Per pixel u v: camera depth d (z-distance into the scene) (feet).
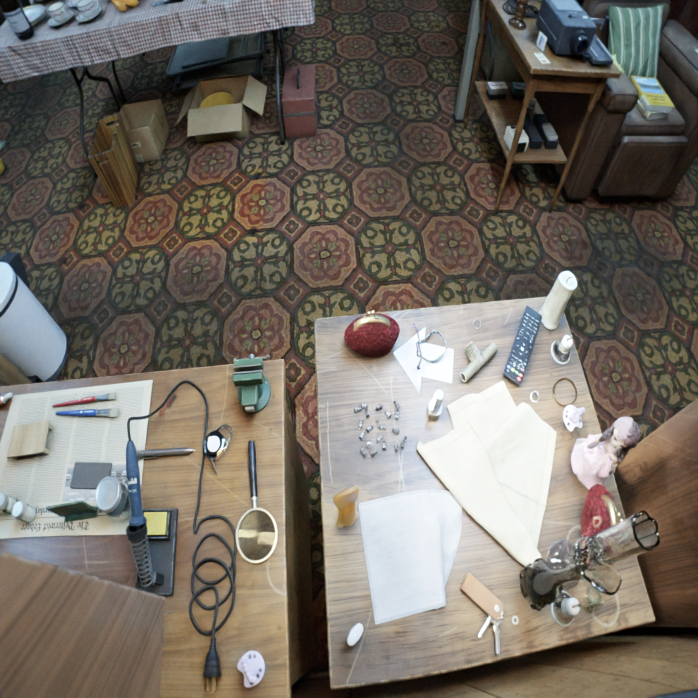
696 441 1.945
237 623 2.117
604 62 4.803
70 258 6.740
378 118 8.122
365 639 2.103
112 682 0.718
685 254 6.469
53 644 0.574
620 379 5.429
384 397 2.740
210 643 2.068
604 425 5.137
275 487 2.459
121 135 6.847
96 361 5.781
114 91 8.383
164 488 2.457
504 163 7.485
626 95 5.247
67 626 0.611
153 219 7.050
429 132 7.899
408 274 6.324
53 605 0.584
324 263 6.455
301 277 6.346
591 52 4.826
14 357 5.047
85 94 9.270
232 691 1.961
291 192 7.193
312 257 6.516
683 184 7.308
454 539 2.320
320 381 2.803
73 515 2.347
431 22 10.144
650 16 5.801
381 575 2.249
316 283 6.288
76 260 6.710
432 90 8.594
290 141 7.850
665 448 2.172
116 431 2.616
